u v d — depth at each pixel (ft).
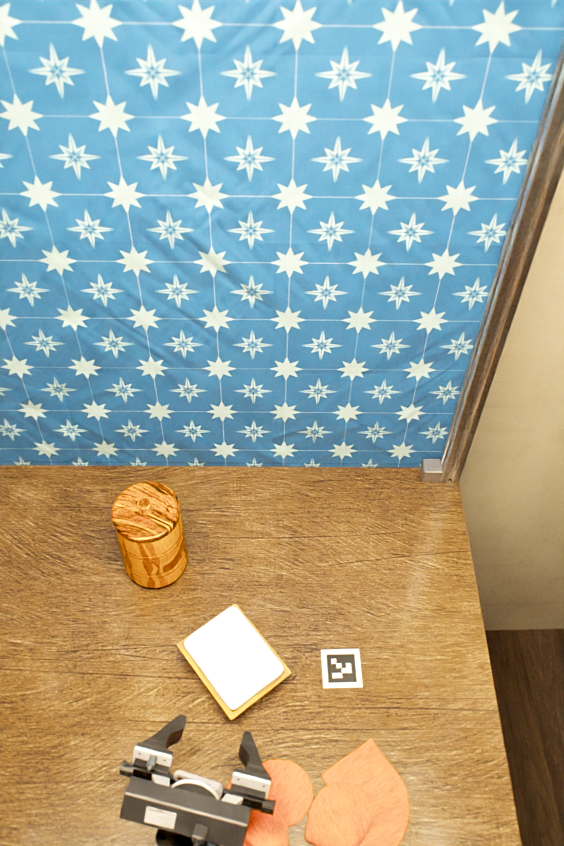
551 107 2.548
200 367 3.603
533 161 2.744
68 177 2.829
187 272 3.171
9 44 2.459
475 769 3.277
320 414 3.866
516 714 6.024
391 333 3.439
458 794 3.217
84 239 3.042
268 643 3.599
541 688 6.150
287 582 3.788
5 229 3.004
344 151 2.752
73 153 2.755
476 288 3.241
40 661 3.532
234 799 2.849
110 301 3.290
